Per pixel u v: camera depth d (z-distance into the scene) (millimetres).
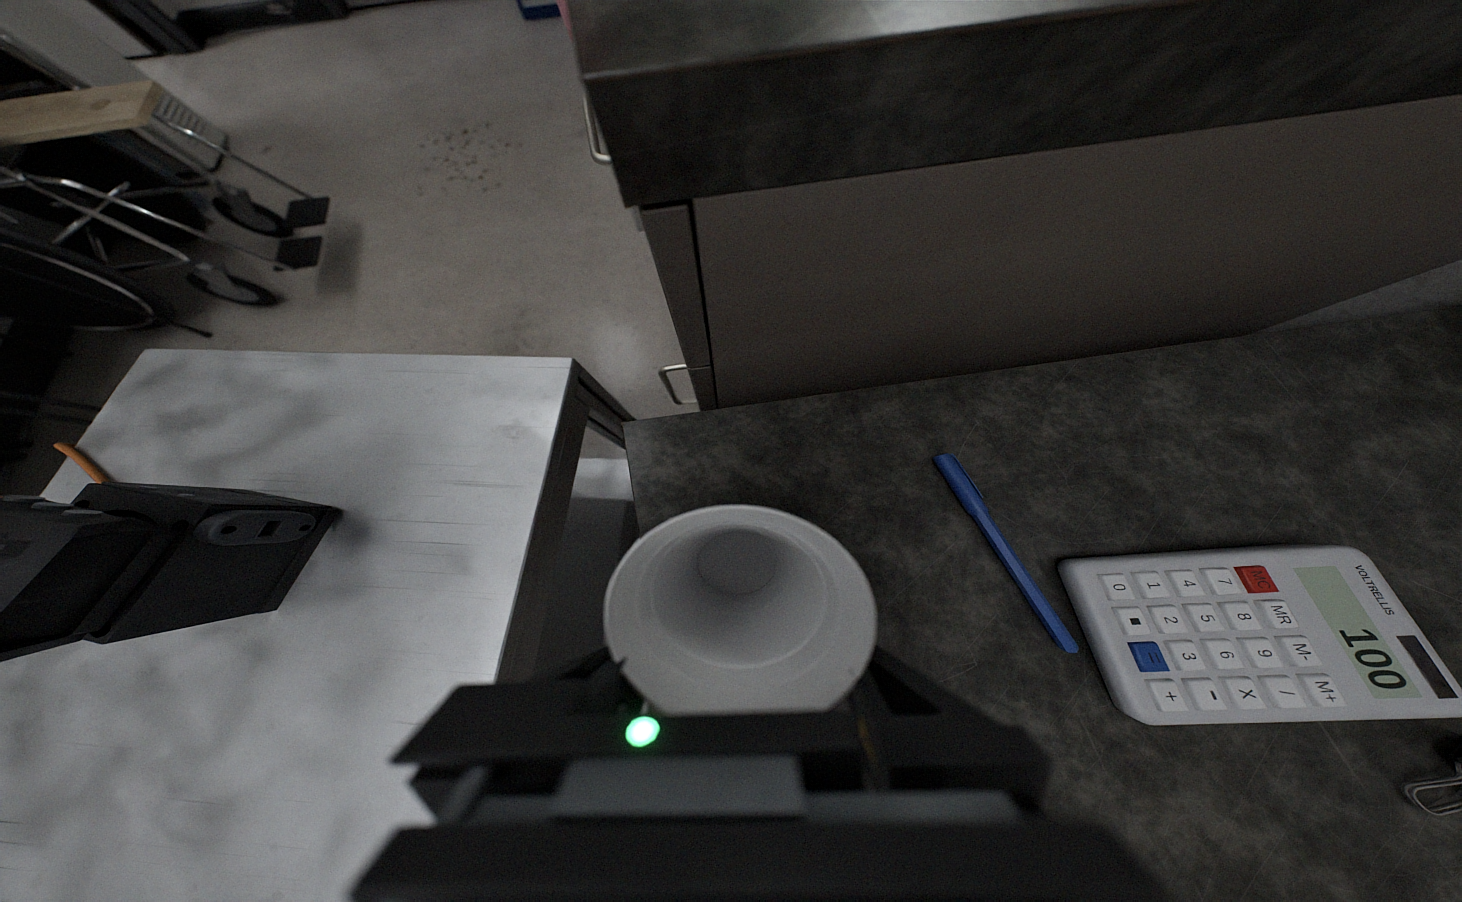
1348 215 184
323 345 1171
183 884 192
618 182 113
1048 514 207
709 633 140
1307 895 151
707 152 107
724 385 298
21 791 209
